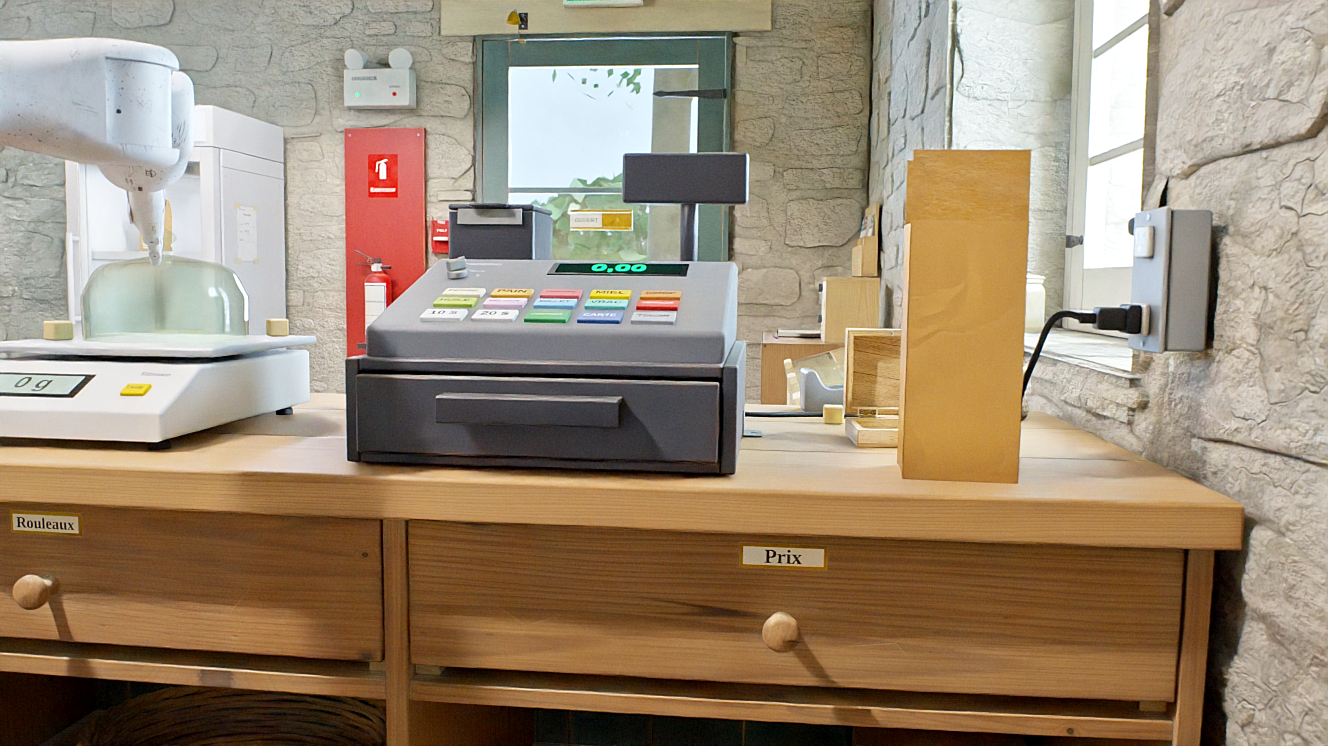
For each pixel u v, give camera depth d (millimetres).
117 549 949
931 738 1200
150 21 4289
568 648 908
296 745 1356
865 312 3212
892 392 1178
